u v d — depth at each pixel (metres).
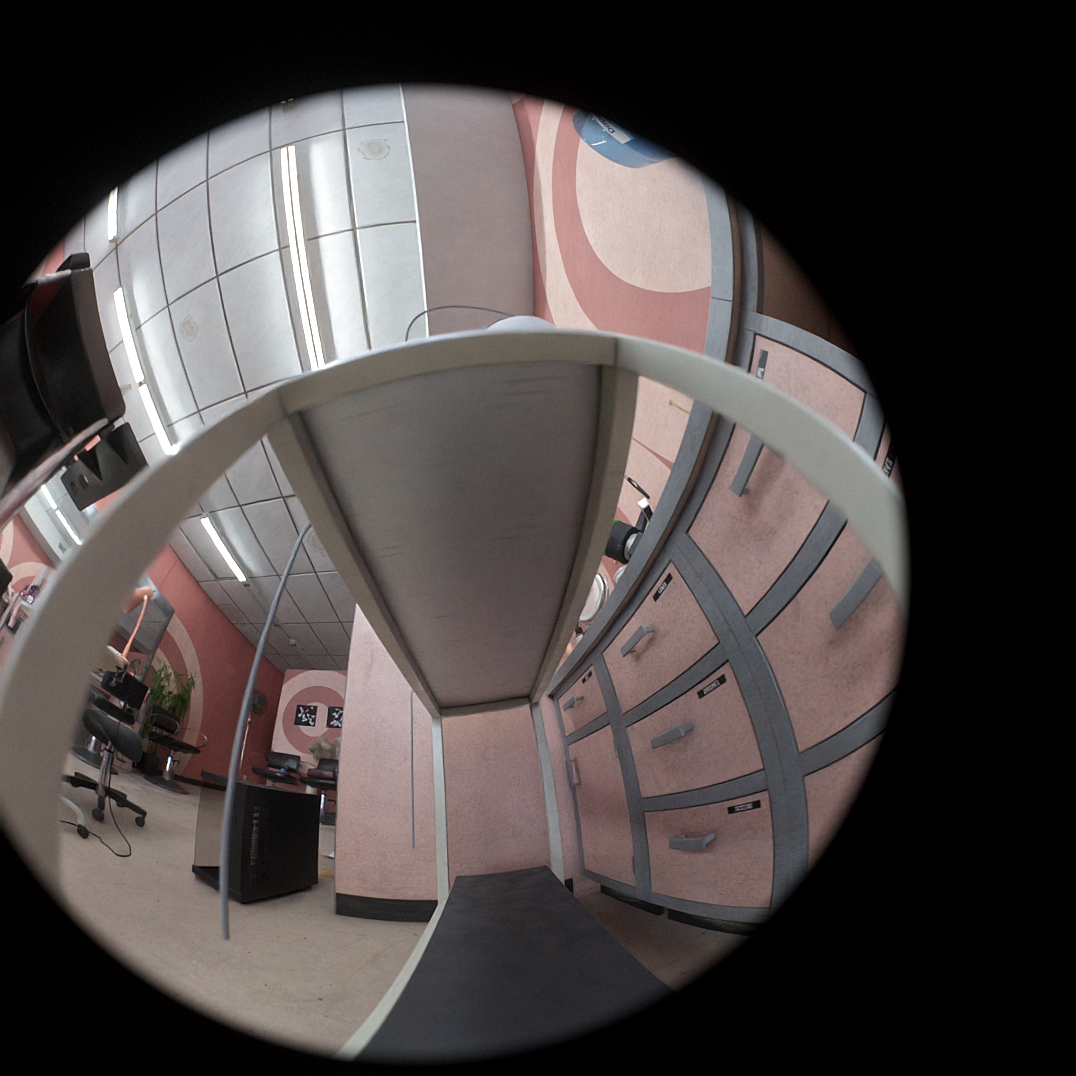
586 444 0.240
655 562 0.422
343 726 0.929
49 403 0.105
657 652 0.415
